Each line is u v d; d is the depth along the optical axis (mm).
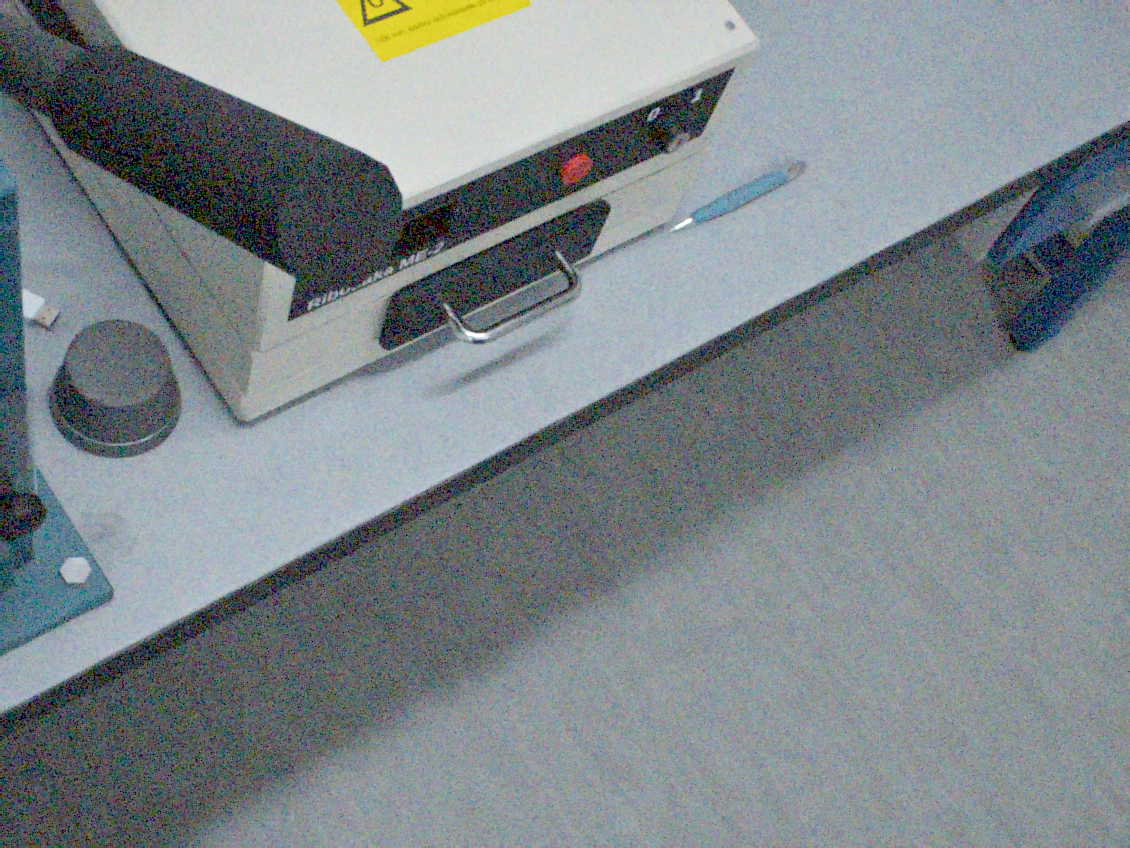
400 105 987
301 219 368
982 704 2185
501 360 1173
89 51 453
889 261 1341
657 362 1205
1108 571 2332
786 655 2147
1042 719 2197
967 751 2148
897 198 1335
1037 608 2275
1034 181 1412
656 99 1057
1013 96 1421
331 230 374
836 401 2351
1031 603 2276
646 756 2036
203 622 1055
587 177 1090
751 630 2151
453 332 1088
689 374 2311
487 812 1955
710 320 1234
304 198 367
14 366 812
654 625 2120
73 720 1886
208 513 1066
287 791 1909
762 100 1348
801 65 1377
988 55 1437
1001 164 1381
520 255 1098
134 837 1844
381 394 1137
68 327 1102
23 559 1001
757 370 2342
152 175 411
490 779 1974
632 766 2026
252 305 977
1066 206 1774
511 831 1952
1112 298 2570
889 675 2171
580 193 1107
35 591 1003
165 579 1039
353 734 1958
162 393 1048
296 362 1056
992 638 2235
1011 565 2297
